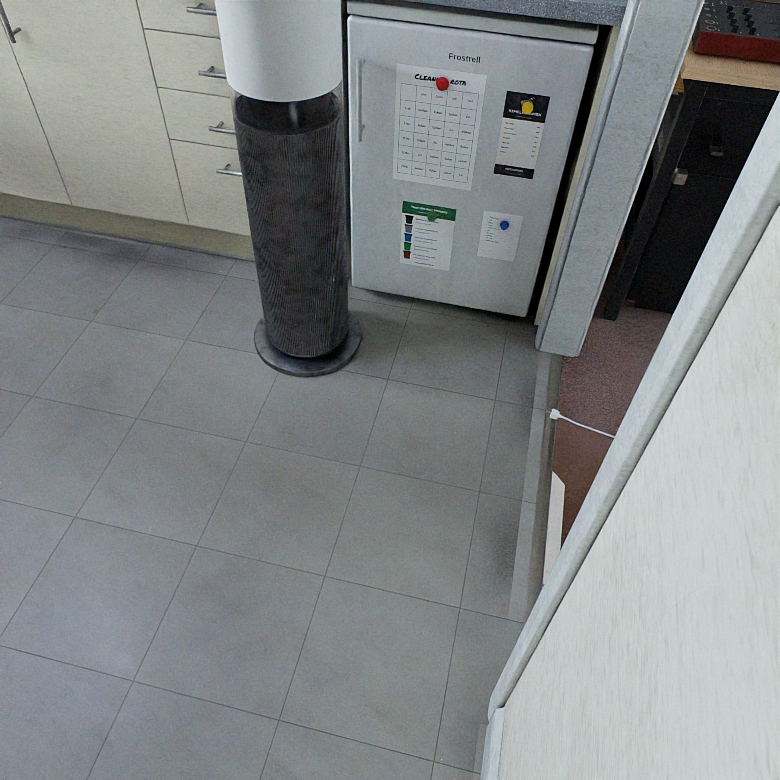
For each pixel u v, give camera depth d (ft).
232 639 4.514
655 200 5.687
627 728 1.633
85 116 6.072
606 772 1.731
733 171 5.725
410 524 5.138
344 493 5.303
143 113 5.909
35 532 4.992
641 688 1.589
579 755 2.031
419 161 5.562
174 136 6.012
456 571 4.893
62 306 6.628
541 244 5.890
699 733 1.224
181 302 6.723
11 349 6.220
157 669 4.370
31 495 5.199
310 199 4.869
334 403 5.914
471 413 5.888
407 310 6.752
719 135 5.956
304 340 5.956
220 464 5.447
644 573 1.742
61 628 4.526
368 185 5.848
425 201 5.835
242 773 3.991
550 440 5.706
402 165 5.626
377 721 4.205
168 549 4.935
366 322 6.616
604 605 2.086
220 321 6.559
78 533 4.998
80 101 5.967
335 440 5.645
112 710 4.197
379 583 4.813
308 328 5.815
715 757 1.142
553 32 4.617
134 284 6.881
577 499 5.338
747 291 1.414
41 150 6.478
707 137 6.105
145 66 5.570
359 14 4.826
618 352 6.452
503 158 5.371
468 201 5.737
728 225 1.461
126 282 6.897
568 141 5.153
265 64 4.108
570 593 2.650
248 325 6.534
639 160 4.829
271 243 5.171
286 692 4.301
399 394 6.008
